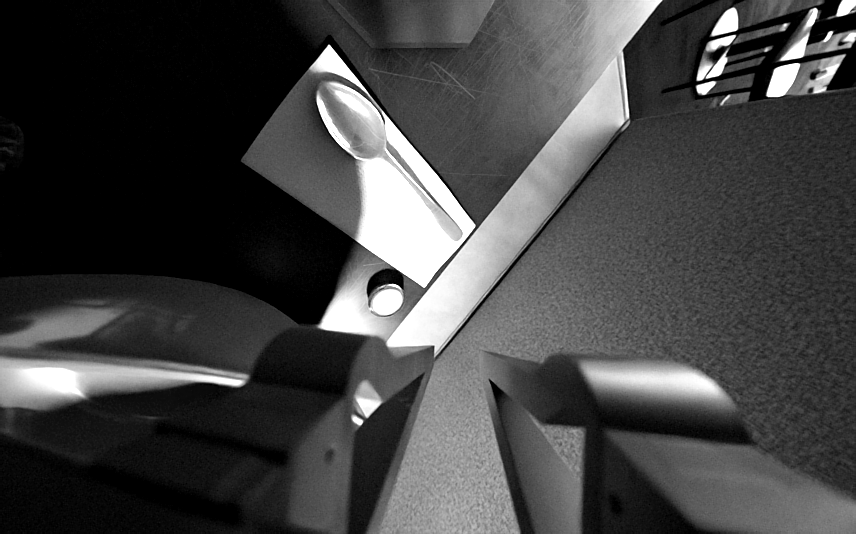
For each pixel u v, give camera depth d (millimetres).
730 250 438
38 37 98
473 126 218
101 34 106
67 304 62
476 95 206
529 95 231
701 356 397
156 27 113
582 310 568
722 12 1419
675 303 456
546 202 755
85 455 157
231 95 136
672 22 1249
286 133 153
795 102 478
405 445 66
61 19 99
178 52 120
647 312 479
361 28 144
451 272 691
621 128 775
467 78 196
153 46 115
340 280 221
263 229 174
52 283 72
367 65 161
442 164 219
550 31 212
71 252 131
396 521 607
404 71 173
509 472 58
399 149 192
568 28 219
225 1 120
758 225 428
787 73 1215
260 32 131
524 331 643
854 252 339
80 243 132
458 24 167
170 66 121
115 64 112
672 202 551
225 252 168
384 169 193
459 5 162
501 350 660
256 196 163
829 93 445
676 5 1209
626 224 600
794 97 483
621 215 621
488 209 270
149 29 112
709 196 505
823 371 310
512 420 68
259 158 152
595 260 608
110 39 108
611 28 242
